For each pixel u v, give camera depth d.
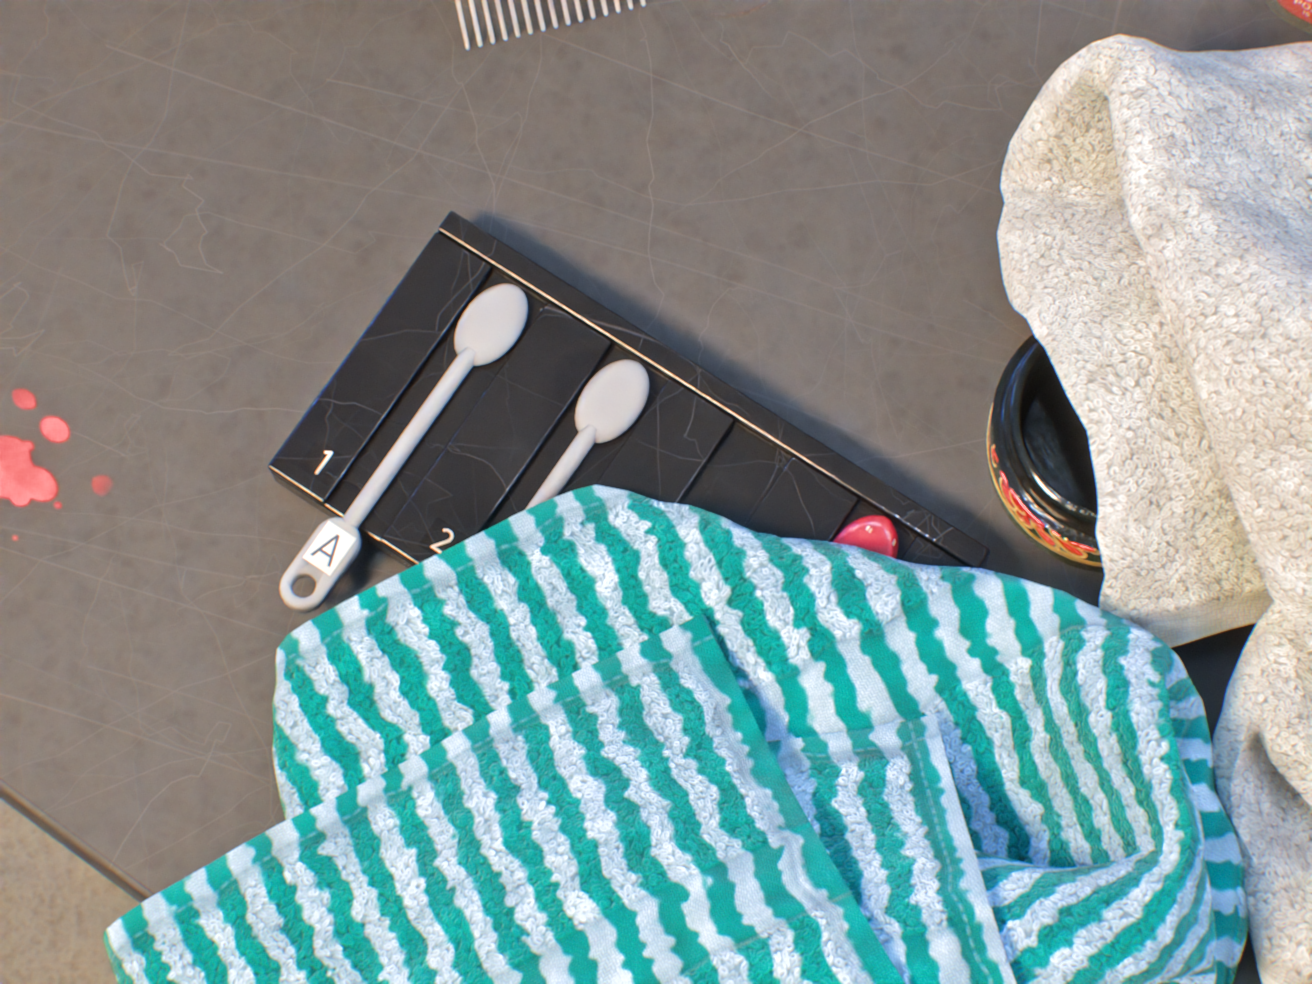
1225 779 0.751
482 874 0.741
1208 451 0.747
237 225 0.823
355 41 0.836
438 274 0.803
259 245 0.821
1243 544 0.758
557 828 0.739
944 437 0.803
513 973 0.725
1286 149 0.771
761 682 0.762
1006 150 0.823
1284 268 0.729
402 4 0.838
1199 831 0.716
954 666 0.758
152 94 0.833
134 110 0.832
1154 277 0.743
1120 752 0.728
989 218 0.818
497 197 0.823
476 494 0.788
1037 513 0.778
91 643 0.795
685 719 0.753
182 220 0.824
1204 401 0.733
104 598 0.798
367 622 0.774
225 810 0.783
